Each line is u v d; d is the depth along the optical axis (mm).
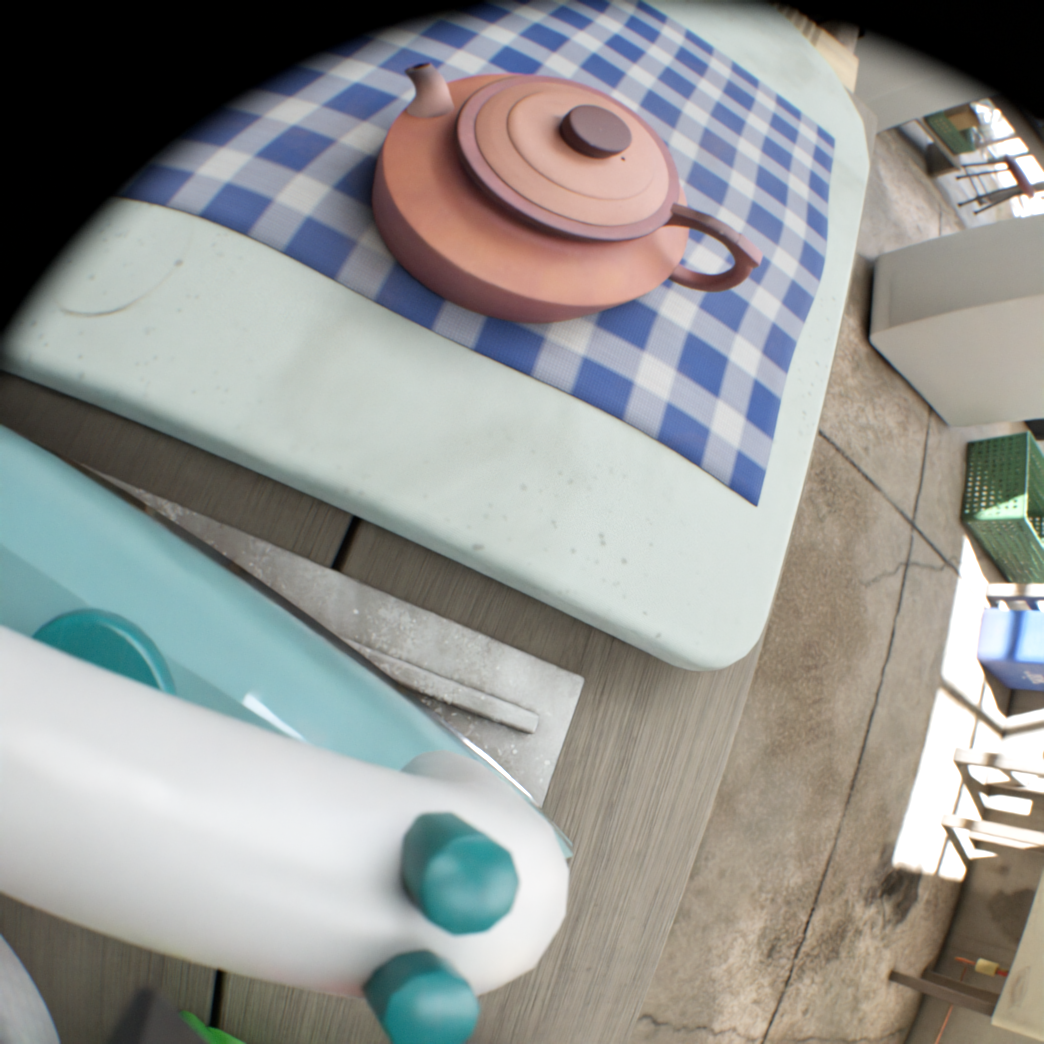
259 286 140
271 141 125
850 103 295
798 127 260
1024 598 1948
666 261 185
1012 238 1159
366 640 203
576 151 139
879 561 1668
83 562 92
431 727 166
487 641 227
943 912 2103
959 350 1468
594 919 267
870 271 1629
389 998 63
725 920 1451
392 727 146
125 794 50
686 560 236
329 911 63
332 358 158
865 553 1629
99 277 107
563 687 245
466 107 123
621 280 176
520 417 195
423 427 178
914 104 948
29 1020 119
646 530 225
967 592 1983
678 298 223
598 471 212
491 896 69
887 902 1852
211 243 127
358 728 133
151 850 51
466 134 126
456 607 223
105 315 113
